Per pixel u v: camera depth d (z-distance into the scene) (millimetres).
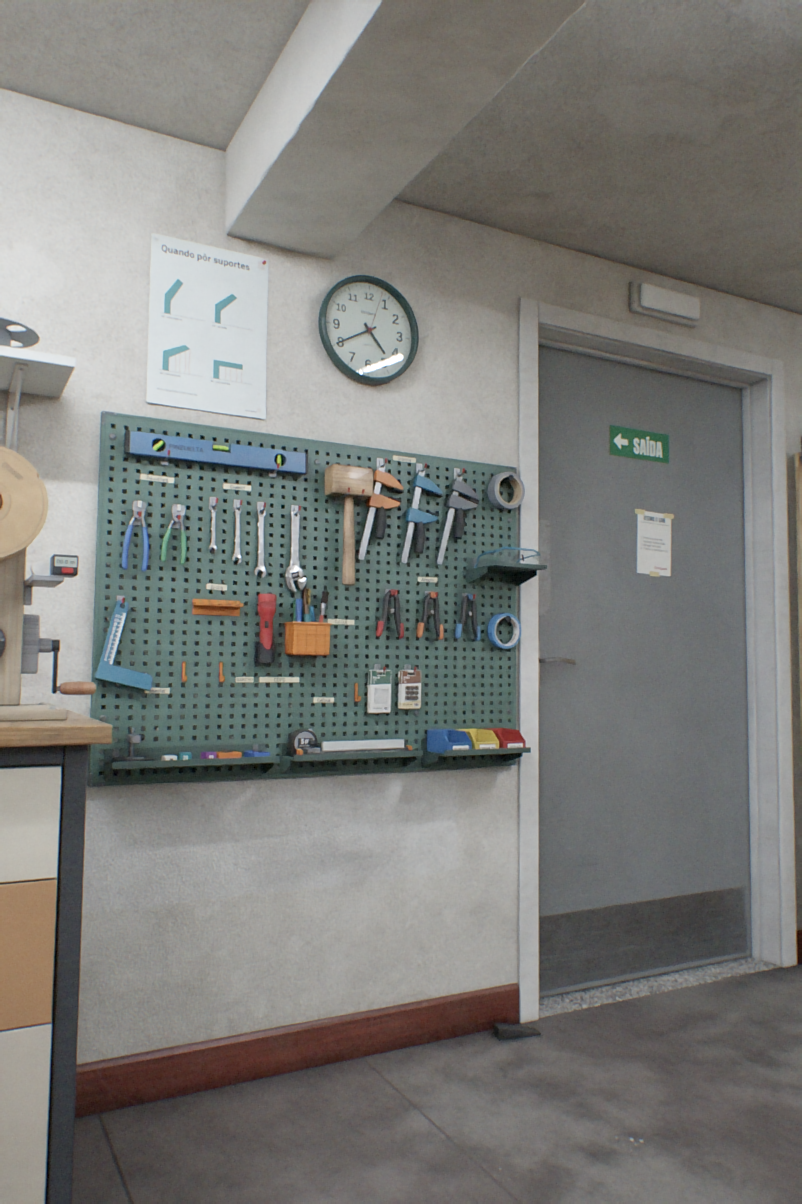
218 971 2141
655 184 2414
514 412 2646
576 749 2811
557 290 2749
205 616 2156
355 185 2024
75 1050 1375
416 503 2422
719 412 3198
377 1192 1698
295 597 2266
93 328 2096
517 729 2583
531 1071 2216
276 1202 1663
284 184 2023
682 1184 1735
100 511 2057
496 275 2645
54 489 2034
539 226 2649
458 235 2591
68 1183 1359
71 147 2097
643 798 2926
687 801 3015
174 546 2153
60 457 2044
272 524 2273
